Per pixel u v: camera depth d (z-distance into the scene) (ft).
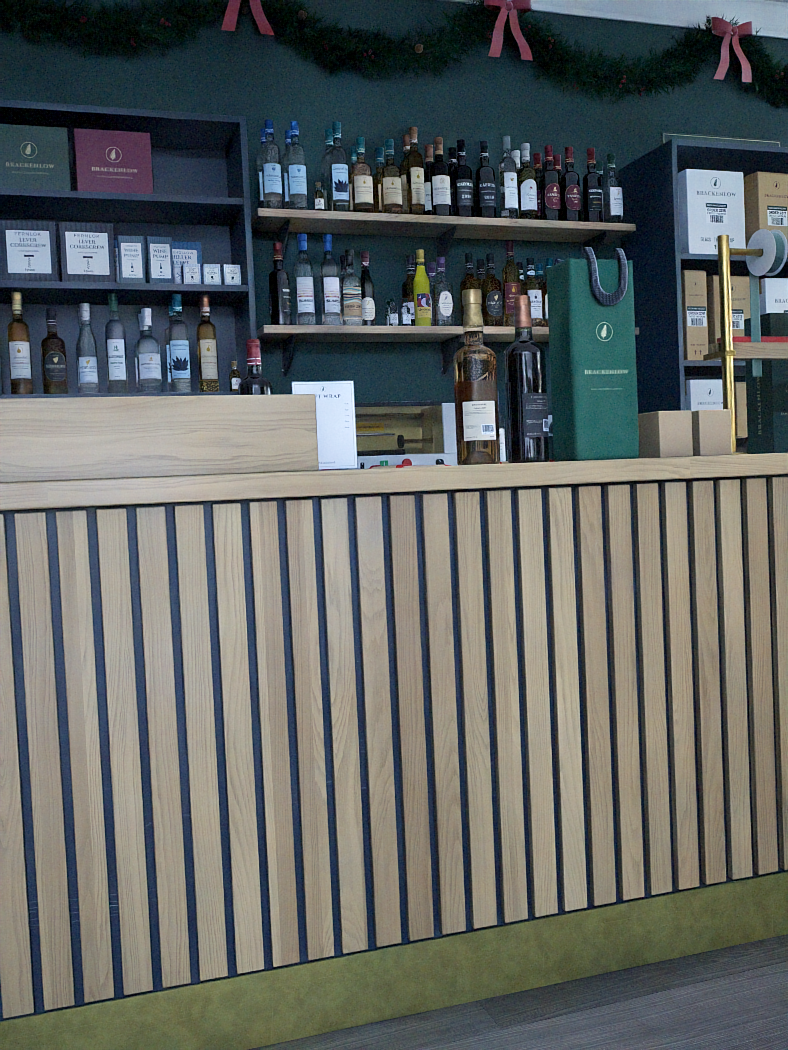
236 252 12.530
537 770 5.942
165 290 11.719
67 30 11.908
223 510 5.341
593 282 6.059
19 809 5.064
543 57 14.006
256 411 5.438
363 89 13.491
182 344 11.832
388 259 13.654
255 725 5.477
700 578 6.254
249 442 5.431
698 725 6.305
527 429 6.078
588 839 6.108
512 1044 5.420
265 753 5.441
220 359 12.870
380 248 13.616
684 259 13.540
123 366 11.653
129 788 5.226
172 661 5.278
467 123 13.956
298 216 12.529
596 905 6.086
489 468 5.756
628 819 6.138
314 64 13.279
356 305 12.839
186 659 5.300
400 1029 5.621
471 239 14.015
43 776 5.095
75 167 11.582
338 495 5.590
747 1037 5.385
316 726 5.524
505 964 5.948
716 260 13.695
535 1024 5.610
